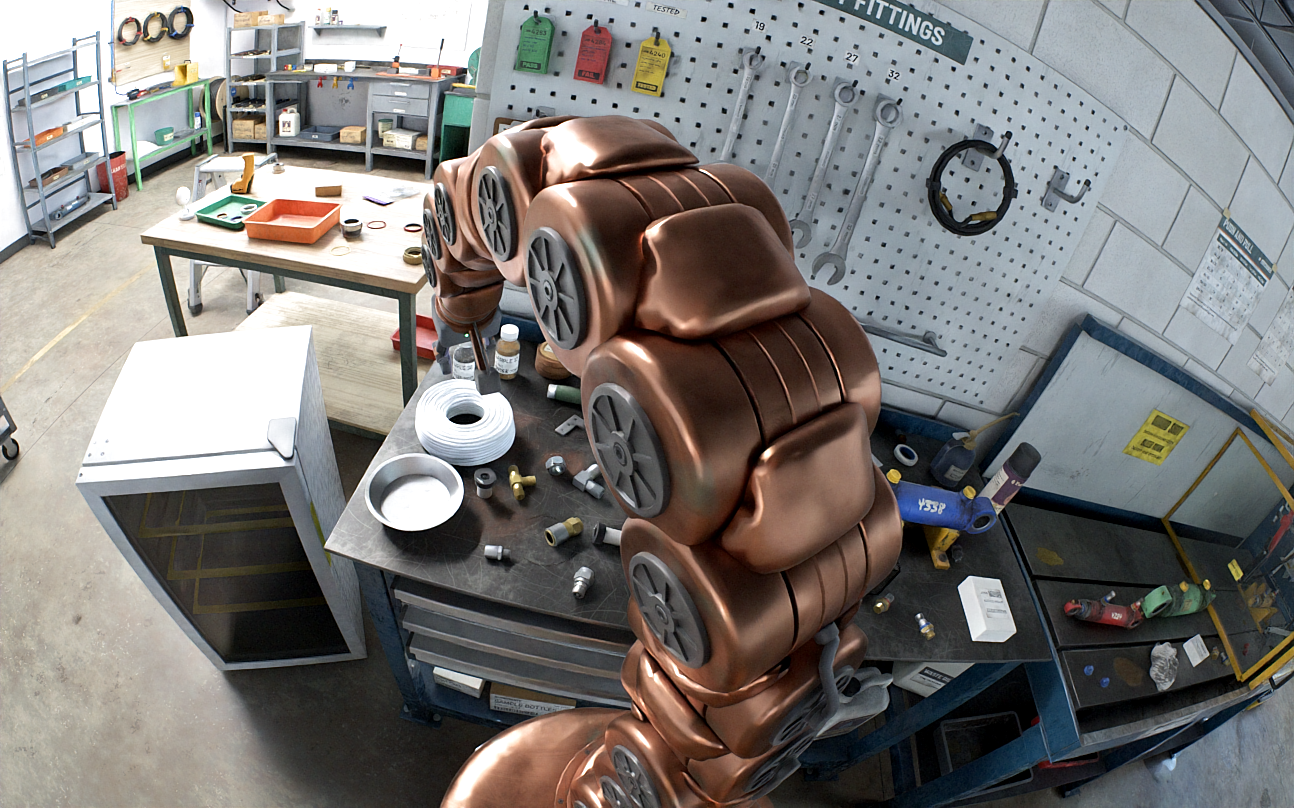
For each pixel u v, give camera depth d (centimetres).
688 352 17.3
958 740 123.6
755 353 17.8
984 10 67.5
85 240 265.3
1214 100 59.9
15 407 148.2
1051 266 93.4
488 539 77.2
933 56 73.8
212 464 77.6
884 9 70.4
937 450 120.1
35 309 198.5
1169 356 102.0
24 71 158.8
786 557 17.4
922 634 77.0
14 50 156.4
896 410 120.2
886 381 120.2
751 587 17.7
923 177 88.0
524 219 22.3
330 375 190.1
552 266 20.3
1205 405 100.1
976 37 69.6
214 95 396.3
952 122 80.4
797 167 90.9
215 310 239.4
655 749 28.9
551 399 104.8
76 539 123.6
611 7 76.6
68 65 219.1
